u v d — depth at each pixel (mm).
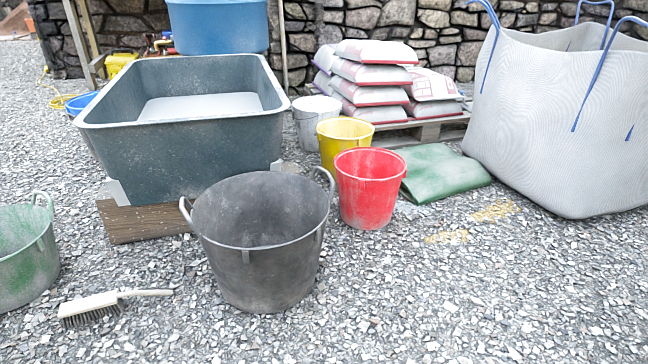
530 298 1110
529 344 967
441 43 3102
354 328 1015
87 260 1236
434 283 1155
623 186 1346
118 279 1156
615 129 1215
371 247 1305
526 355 932
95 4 3180
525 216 1487
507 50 1530
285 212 1253
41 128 2278
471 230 1394
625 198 1381
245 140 1136
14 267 984
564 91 1309
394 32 2909
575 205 1379
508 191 1651
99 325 1009
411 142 2083
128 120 1440
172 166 1123
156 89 1821
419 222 1448
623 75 1138
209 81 1873
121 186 1123
